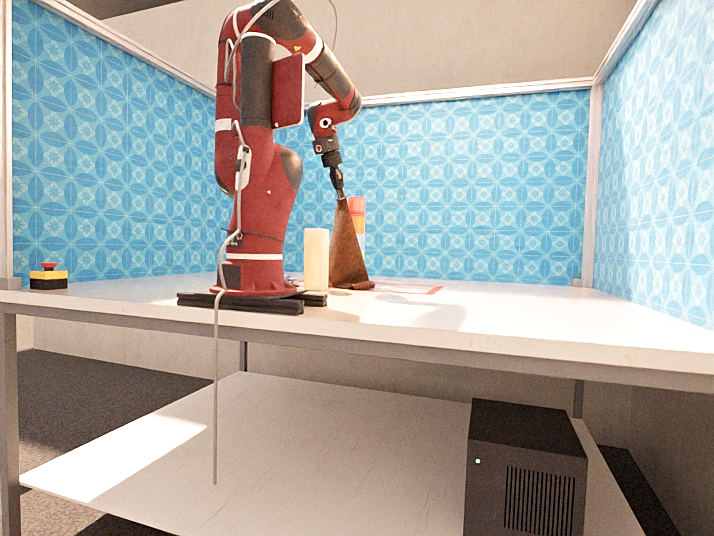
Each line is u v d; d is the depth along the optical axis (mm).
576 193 1842
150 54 1647
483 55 2196
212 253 2134
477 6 2197
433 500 1207
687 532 1358
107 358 3254
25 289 1188
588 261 1809
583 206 1835
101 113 1493
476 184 1977
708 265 849
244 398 1967
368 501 1194
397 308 1025
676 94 1033
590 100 1804
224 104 1109
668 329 834
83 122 1429
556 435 1070
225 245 881
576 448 1001
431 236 2055
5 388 1188
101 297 1070
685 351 648
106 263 1541
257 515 1118
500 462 1015
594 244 1792
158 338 3060
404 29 2338
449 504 1190
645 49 1263
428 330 777
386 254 2132
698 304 883
